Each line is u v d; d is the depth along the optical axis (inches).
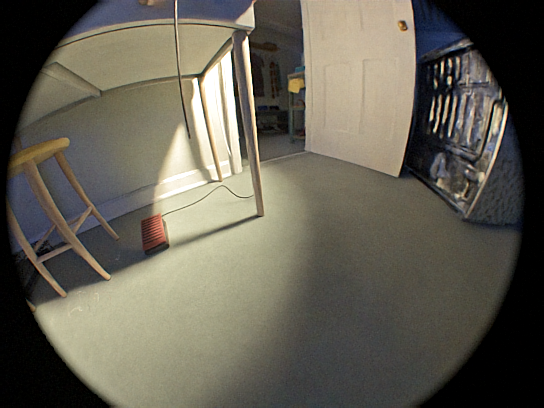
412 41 14.51
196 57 15.26
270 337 9.05
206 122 27.84
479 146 10.80
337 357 7.00
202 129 30.39
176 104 24.82
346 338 8.10
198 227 21.34
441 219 17.15
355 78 30.55
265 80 98.85
